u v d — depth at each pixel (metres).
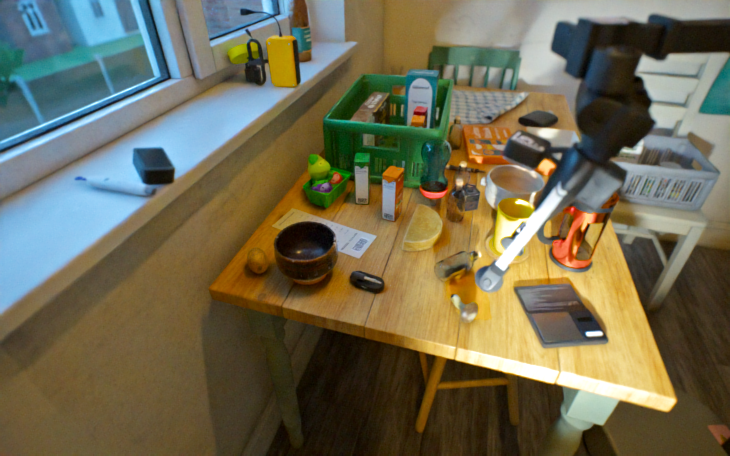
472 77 1.745
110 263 0.560
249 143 0.865
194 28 0.853
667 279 1.507
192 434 0.820
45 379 0.493
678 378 1.359
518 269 0.774
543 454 0.832
